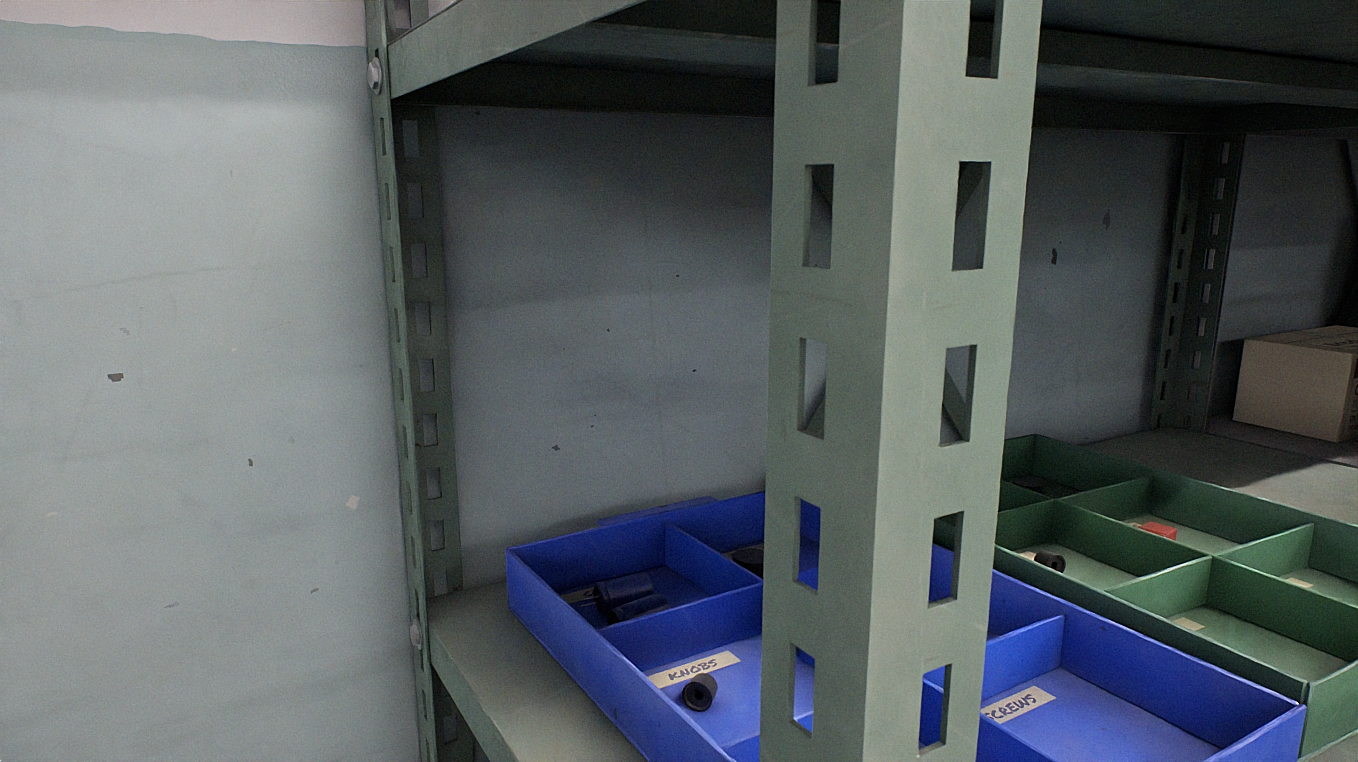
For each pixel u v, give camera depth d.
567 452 0.656
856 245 0.177
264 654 0.575
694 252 0.676
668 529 0.635
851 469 0.187
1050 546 0.674
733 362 0.715
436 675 0.623
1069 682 0.489
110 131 0.479
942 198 0.173
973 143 0.174
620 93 0.604
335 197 0.542
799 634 0.210
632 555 0.630
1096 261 0.920
